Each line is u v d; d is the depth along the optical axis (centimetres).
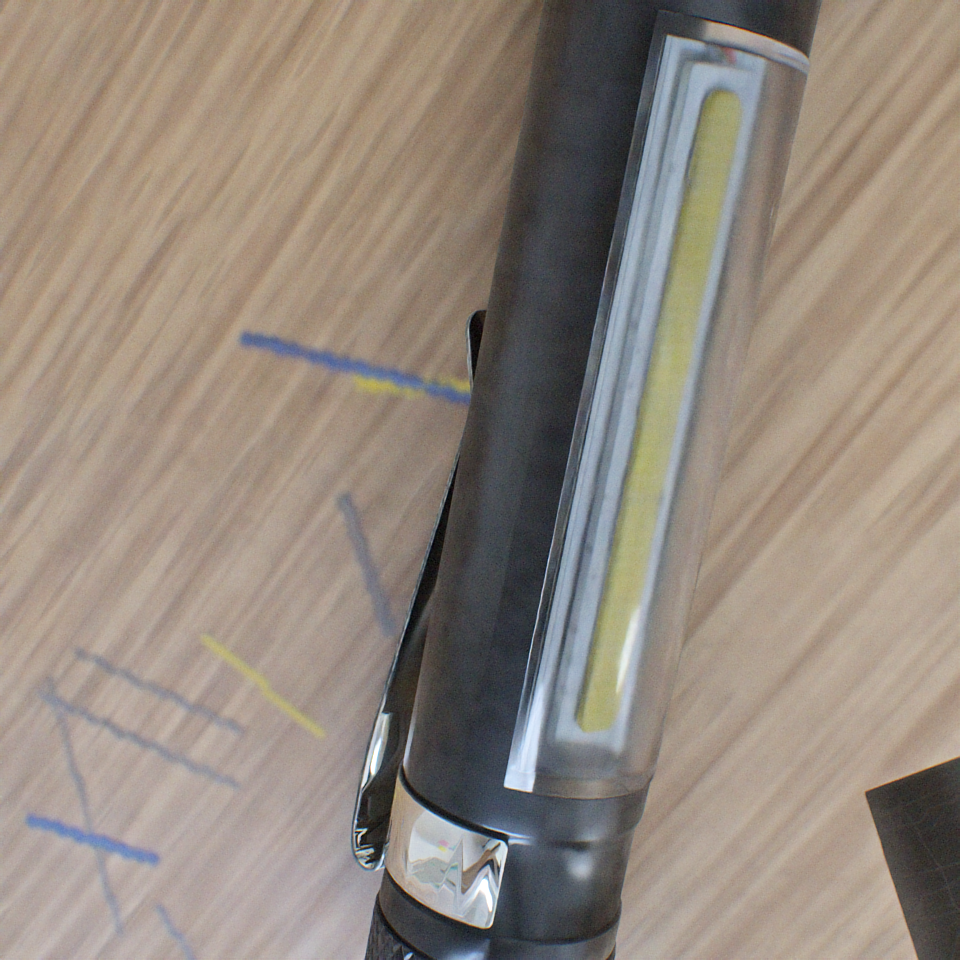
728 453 11.4
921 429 11.1
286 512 12.1
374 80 11.4
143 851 12.8
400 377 11.7
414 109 11.4
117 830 12.9
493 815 10.0
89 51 11.8
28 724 12.9
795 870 11.9
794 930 11.9
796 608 11.5
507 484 9.7
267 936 12.8
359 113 11.5
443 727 10.2
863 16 10.7
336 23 11.4
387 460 11.9
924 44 10.7
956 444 11.1
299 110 11.6
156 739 12.7
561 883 10.2
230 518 12.2
